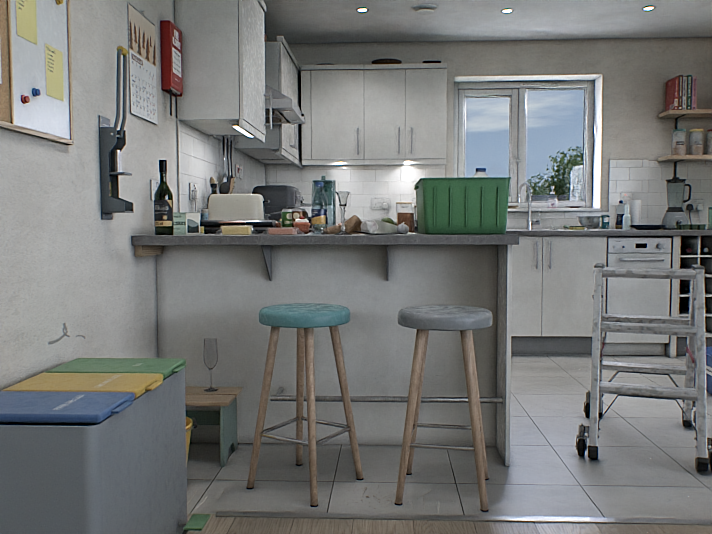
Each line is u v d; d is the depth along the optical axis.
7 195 1.798
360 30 5.080
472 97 5.638
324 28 5.026
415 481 2.524
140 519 1.709
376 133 5.142
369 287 2.907
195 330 2.955
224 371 2.959
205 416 2.891
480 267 2.879
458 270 2.885
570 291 4.865
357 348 2.925
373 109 5.133
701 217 5.368
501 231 2.650
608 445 2.930
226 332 2.949
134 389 1.687
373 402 2.936
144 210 2.808
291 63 4.803
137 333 2.729
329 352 2.932
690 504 2.308
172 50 3.027
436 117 5.114
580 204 5.617
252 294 2.933
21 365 1.866
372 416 2.939
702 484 2.485
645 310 4.855
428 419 2.928
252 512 2.246
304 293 2.922
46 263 2.003
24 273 1.882
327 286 2.916
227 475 2.591
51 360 2.032
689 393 2.656
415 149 5.135
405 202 5.175
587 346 4.947
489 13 4.684
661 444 2.941
